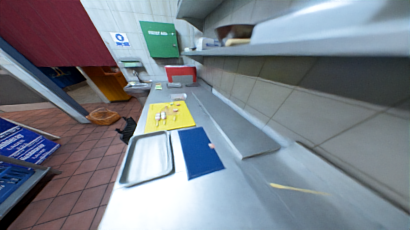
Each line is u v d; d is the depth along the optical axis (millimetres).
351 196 284
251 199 293
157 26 1059
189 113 703
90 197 868
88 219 752
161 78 1588
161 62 1428
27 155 1053
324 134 323
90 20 1082
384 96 217
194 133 536
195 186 321
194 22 925
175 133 538
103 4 950
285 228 244
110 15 1008
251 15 469
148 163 387
